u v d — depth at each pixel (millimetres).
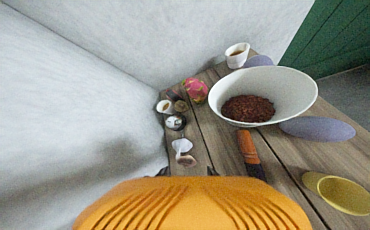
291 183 160
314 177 133
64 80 174
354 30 386
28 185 104
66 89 170
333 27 356
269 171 177
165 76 372
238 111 219
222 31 250
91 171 148
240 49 267
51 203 110
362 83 672
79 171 138
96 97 207
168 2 184
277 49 339
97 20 190
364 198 114
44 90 147
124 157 198
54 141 132
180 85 398
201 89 254
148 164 236
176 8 194
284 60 408
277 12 231
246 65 235
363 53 518
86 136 163
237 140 222
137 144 236
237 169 201
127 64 295
